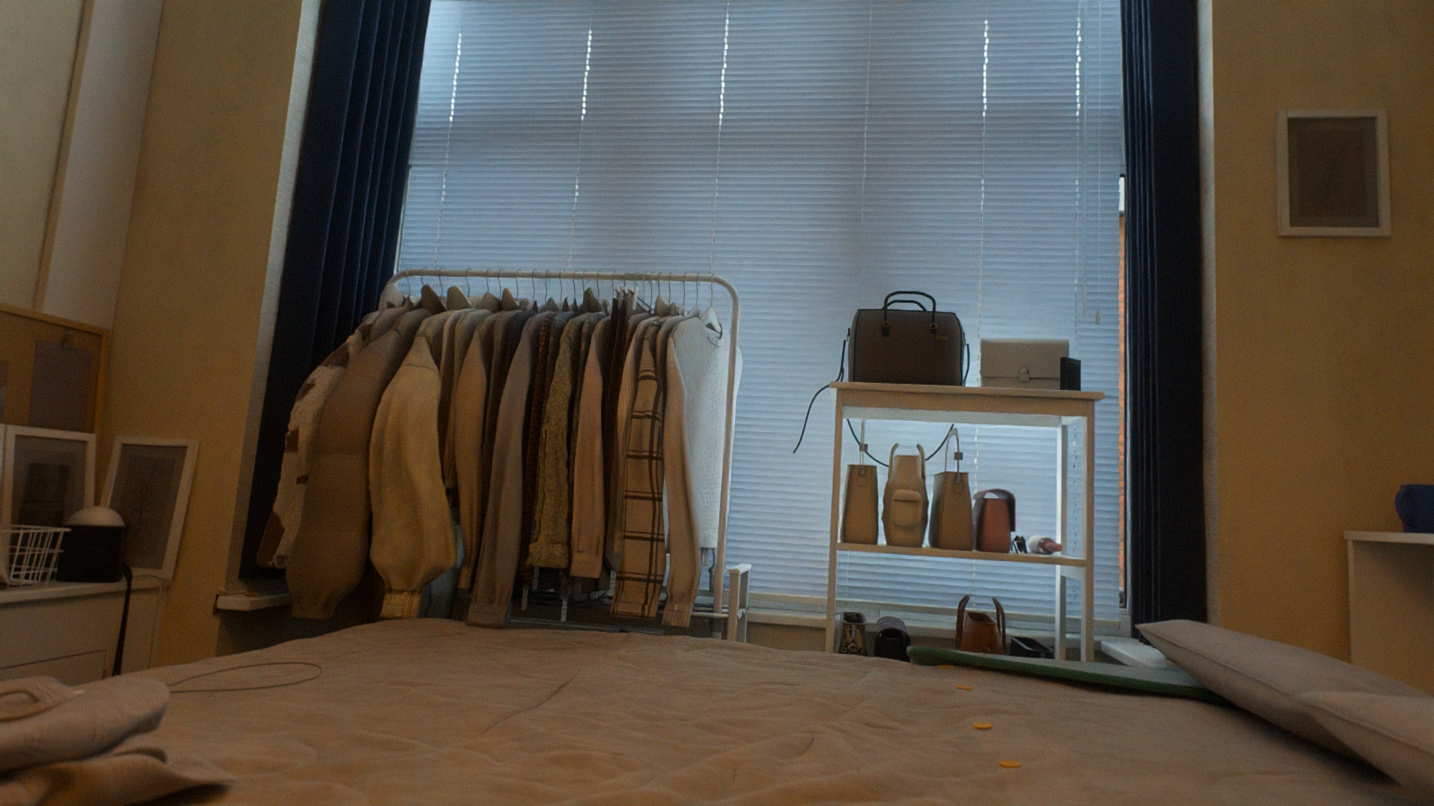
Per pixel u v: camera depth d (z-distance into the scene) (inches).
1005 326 97.94
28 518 74.60
